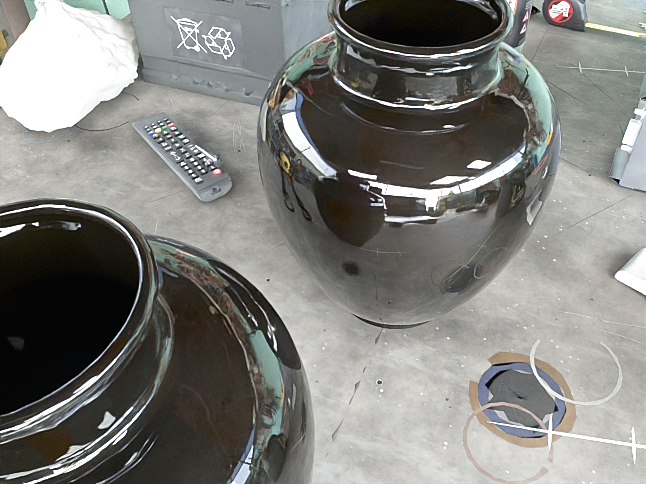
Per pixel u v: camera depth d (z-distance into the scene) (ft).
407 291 1.575
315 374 1.890
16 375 1.404
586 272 2.155
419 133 1.369
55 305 1.388
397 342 1.967
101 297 1.421
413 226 1.393
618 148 2.584
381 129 1.381
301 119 1.456
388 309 1.691
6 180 2.577
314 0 2.831
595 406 1.791
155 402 0.891
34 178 2.582
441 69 1.333
